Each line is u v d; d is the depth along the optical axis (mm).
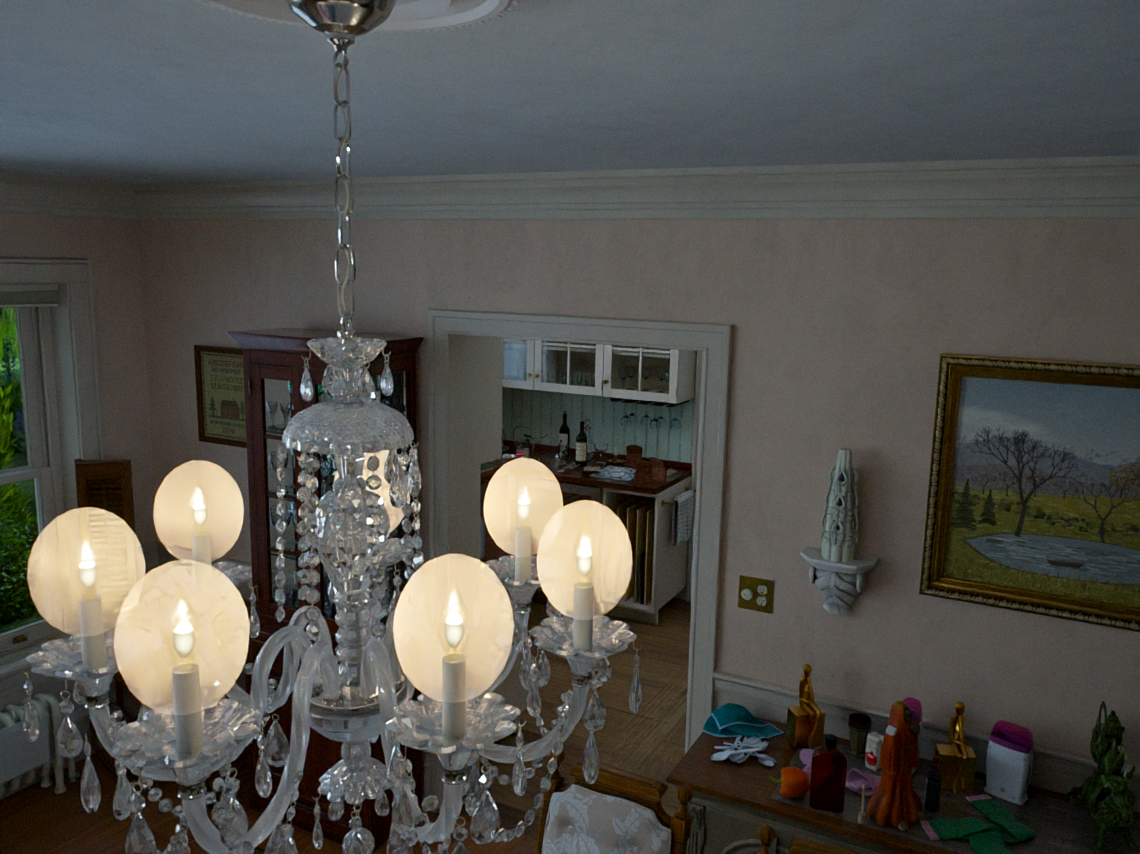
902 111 1732
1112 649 2546
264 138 2344
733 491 2994
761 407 2910
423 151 2545
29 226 3686
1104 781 2435
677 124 1955
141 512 4278
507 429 6708
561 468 6026
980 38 1180
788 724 2871
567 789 2258
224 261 3907
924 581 2703
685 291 2973
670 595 5951
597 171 2958
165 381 4186
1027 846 2382
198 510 1149
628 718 4592
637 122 1940
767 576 2981
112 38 1289
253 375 3490
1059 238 2464
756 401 2915
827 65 1356
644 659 5283
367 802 3469
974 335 2594
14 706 3708
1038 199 2454
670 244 2973
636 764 4171
